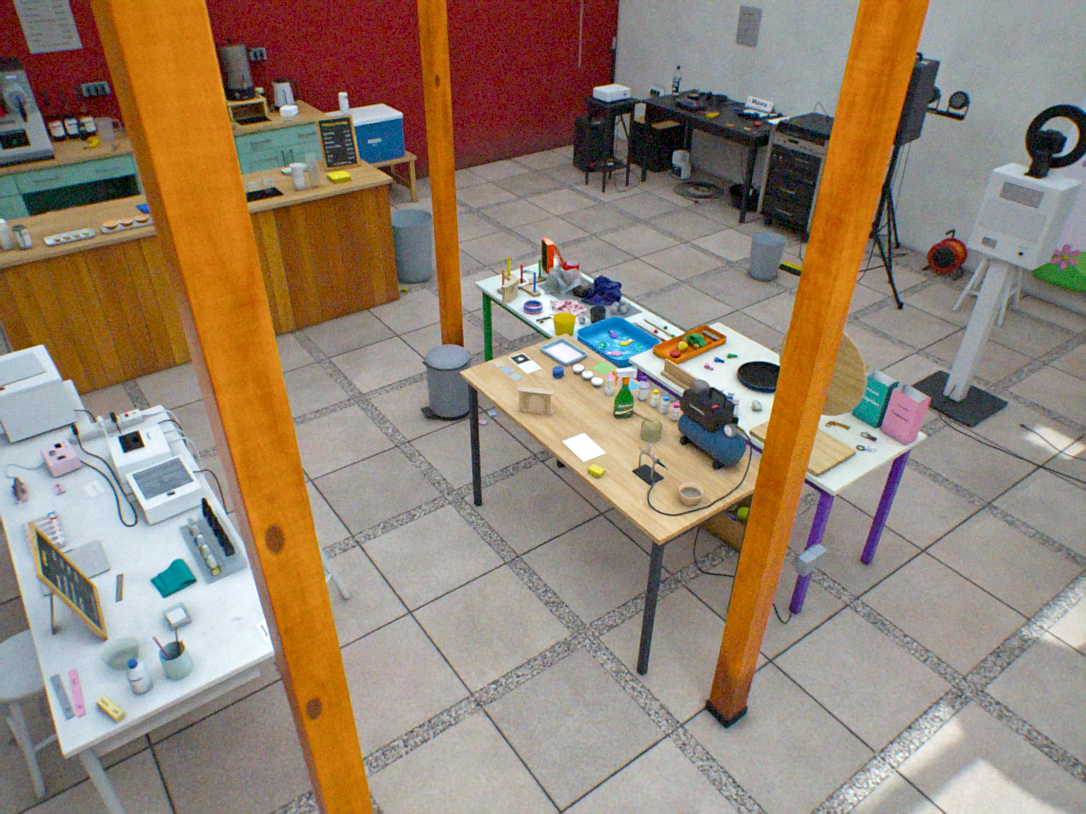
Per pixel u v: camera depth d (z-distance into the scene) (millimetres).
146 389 4843
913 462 4312
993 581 3619
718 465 3017
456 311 4674
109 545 2731
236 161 988
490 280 4774
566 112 8559
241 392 1142
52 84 5784
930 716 3060
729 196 7544
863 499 4066
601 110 7233
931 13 5828
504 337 5378
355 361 5117
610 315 4422
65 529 2793
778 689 3151
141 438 3051
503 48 7763
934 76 4933
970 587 3590
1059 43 5245
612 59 8102
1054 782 2848
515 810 2752
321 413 4653
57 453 3038
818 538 3197
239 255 1046
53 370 3275
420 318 5583
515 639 3341
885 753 2935
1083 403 4777
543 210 7232
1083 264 5484
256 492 1240
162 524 2815
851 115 1771
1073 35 5168
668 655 3280
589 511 3981
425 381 4933
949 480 4191
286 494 1276
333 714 1607
